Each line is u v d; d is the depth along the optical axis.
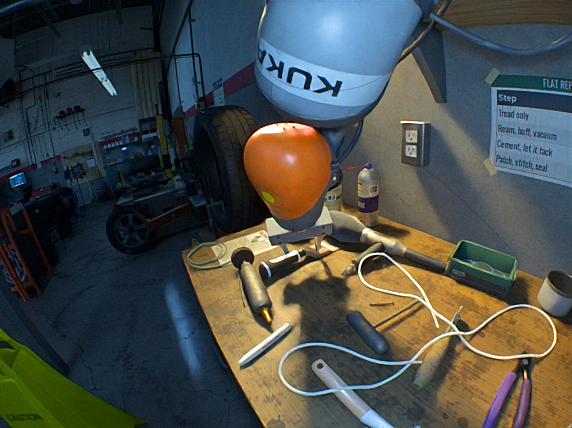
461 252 0.492
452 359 0.270
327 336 0.364
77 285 1.867
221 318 0.422
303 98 0.186
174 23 2.915
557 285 0.290
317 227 0.480
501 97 0.356
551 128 0.281
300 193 0.323
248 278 0.471
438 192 0.578
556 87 0.241
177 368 1.126
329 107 0.191
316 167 0.311
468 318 0.332
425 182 0.605
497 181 0.426
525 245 0.388
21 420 0.232
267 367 0.317
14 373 0.256
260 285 0.453
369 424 0.202
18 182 3.760
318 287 0.486
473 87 0.405
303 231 0.482
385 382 0.262
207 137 1.268
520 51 0.112
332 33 0.136
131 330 1.384
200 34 1.892
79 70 4.112
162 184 3.149
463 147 0.480
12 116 3.313
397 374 0.270
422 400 0.226
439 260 0.467
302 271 0.545
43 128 4.009
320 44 0.144
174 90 3.992
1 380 0.227
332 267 0.547
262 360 0.330
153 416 0.819
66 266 2.226
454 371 0.251
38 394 0.306
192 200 1.556
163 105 2.348
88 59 1.680
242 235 0.749
